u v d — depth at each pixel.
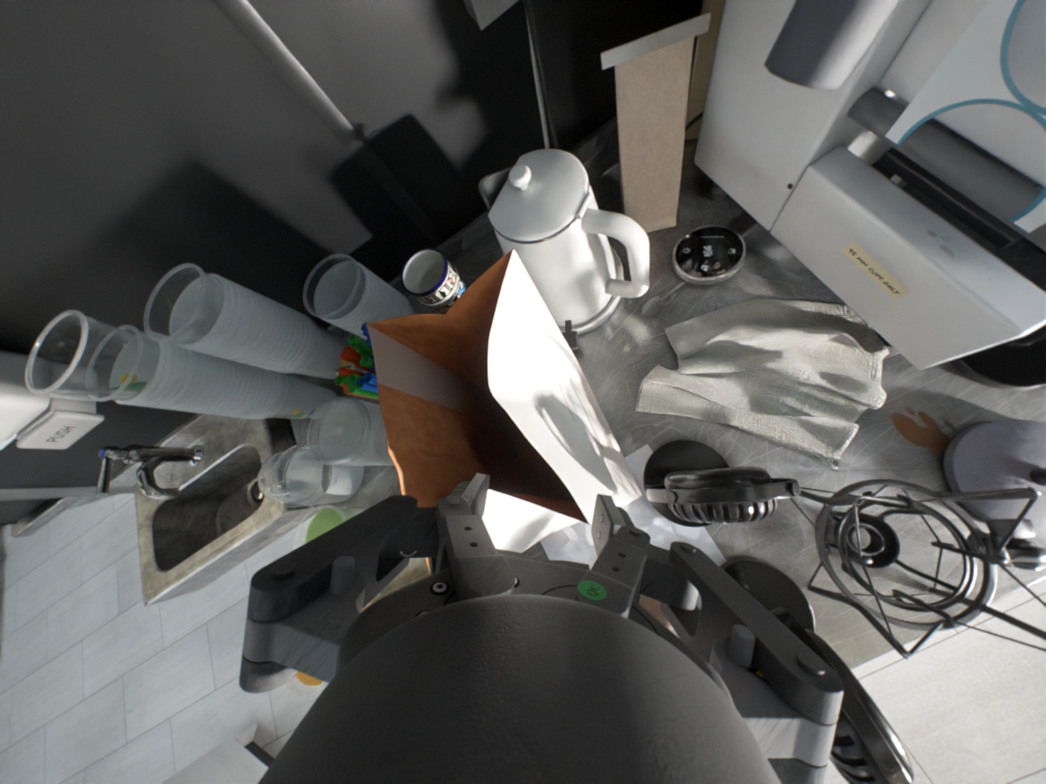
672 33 0.336
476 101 0.493
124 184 0.387
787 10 0.294
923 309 0.337
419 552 0.124
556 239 0.370
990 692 0.915
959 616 0.308
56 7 0.282
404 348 0.337
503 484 0.424
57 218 0.384
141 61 0.324
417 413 0.314
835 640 0.384
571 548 0.483
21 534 0.817
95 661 1.834
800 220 0.405
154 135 0.367
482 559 0.085
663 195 0.501
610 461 0.418
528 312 0.322
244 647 0.075
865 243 0.351
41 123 0.326
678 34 0.337
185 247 0.467
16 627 2.077
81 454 0.669
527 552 0.499
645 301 0.537
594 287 0.473
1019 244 0.419
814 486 0.421
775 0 0.297
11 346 0.463
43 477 0.670
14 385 0.447
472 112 0.502
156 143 0.373
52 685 1.882
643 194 0.498
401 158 0.507
